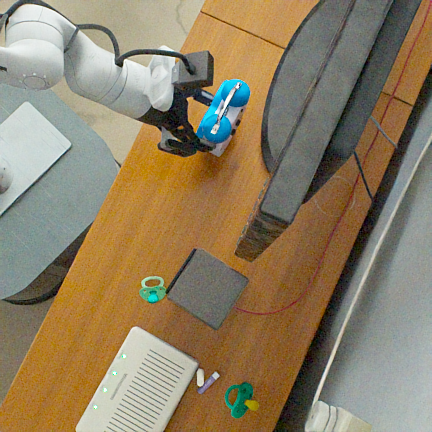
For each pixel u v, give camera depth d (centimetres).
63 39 78.8
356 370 99.2
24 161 139.8
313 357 136.0
